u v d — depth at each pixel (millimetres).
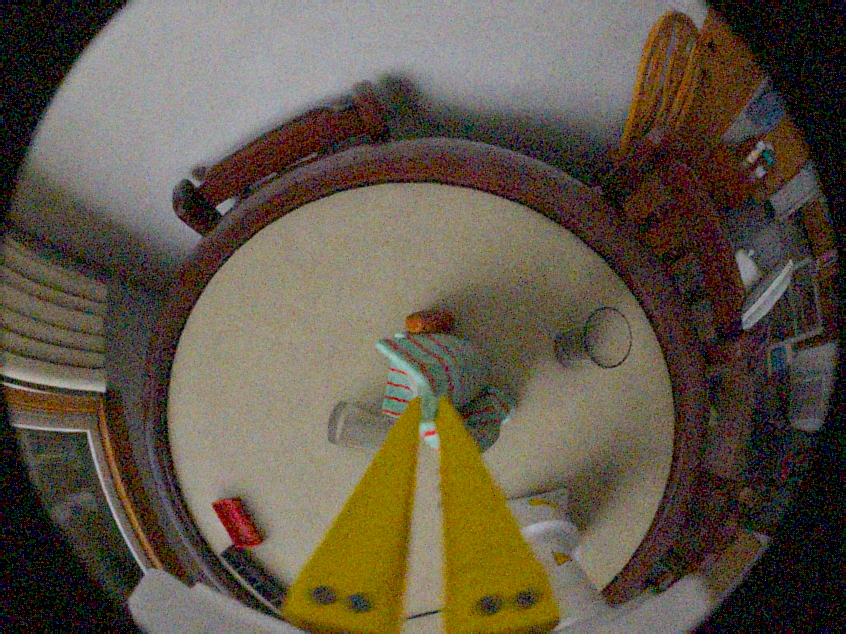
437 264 381
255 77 304
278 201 407
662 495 258
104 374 333
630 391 312
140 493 339
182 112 277
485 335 354
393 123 547
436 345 218
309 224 420
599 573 239
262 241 426
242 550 308
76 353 253
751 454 577
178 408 381
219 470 349
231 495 337
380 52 352
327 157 405
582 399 321
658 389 304
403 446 86
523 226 380
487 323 357
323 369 368
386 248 394
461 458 77
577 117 628
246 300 405
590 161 893
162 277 666
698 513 486
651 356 317
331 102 434
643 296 321
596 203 338
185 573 290
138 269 559
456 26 319
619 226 327
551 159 841
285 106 398
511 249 375
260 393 370
